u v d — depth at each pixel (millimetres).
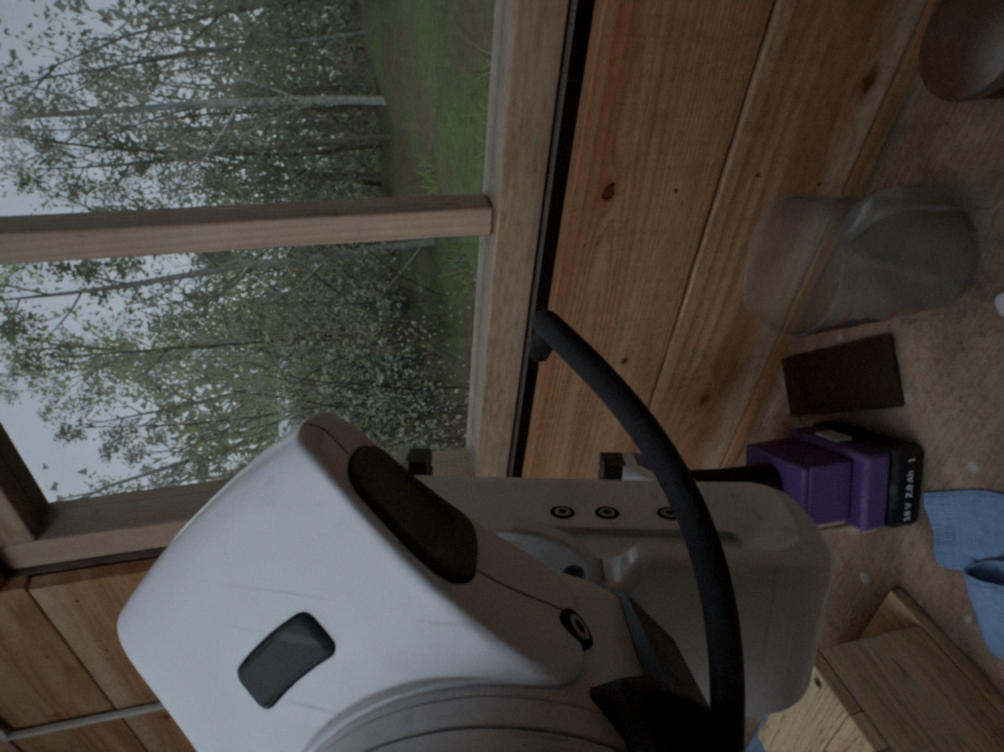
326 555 114
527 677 109
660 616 179
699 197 605
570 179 573
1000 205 511
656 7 483
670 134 555
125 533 748
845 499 610
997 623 534
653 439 103
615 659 122
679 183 590
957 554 576
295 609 117
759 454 651
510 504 225
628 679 108
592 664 118
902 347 615
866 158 622
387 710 110
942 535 590
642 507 223
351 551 113
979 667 574
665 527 210
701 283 677
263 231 564
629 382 749
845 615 727
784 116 571
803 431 675
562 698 108
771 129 577
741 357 770
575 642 118
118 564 761
